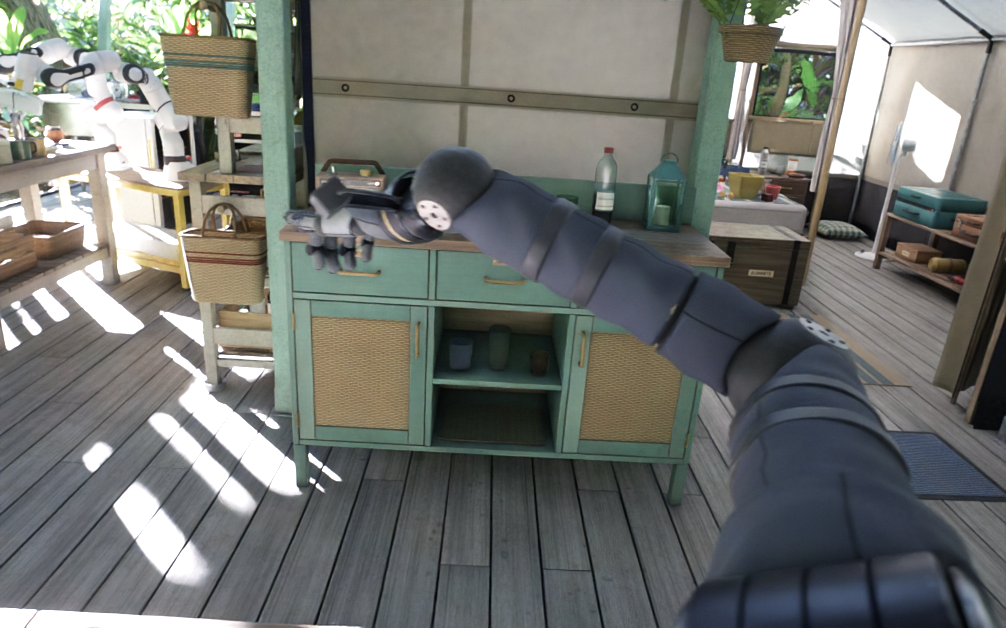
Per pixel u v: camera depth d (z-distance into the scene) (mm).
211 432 2519
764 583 231
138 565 1848
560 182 2323
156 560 1871
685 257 1967
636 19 2382
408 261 1976
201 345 3250
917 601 195
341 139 2527
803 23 6271
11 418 2515
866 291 4876
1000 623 198
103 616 745
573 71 2447
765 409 395
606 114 2493
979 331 3017
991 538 2202
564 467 2453
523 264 547
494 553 1993
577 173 2573
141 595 1747
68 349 3109
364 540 2010
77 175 4020
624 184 2326
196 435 2492
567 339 2064
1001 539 2200
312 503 2160
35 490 2124
